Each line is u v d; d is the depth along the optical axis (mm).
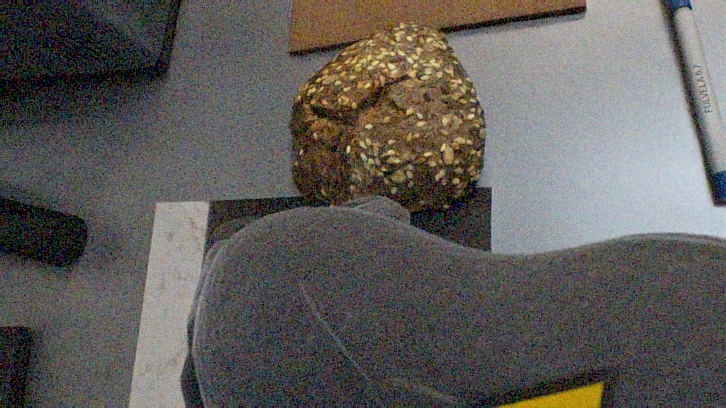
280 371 75
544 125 305
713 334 53
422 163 296
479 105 305
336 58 326
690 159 274
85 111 441
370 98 299
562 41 312
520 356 60
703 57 275
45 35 375
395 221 79
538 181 299
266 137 371
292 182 356
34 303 415
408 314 67
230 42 401
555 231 290
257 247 80
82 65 416
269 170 364
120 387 370
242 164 373
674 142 279
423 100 296
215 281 83
